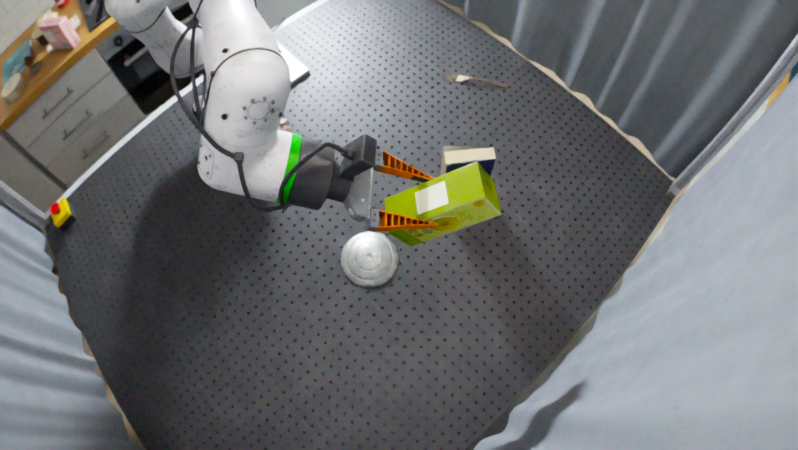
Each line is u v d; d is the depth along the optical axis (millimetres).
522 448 606
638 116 1079
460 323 949
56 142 1318
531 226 1046
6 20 1149
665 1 773
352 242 1028
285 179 549
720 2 658
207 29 512
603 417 414
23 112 1105
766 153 532
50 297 882
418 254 1022
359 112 1201
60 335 824
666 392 338
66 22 1059
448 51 1299
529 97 1218
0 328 584
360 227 1053
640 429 319
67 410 636
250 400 875
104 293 978
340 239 1041
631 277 926
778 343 217
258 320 957
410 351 925
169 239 1046
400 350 926
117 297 974
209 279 999
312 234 1047
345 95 1230
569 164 1120
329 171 595
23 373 572
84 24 1207
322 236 1045
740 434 180
